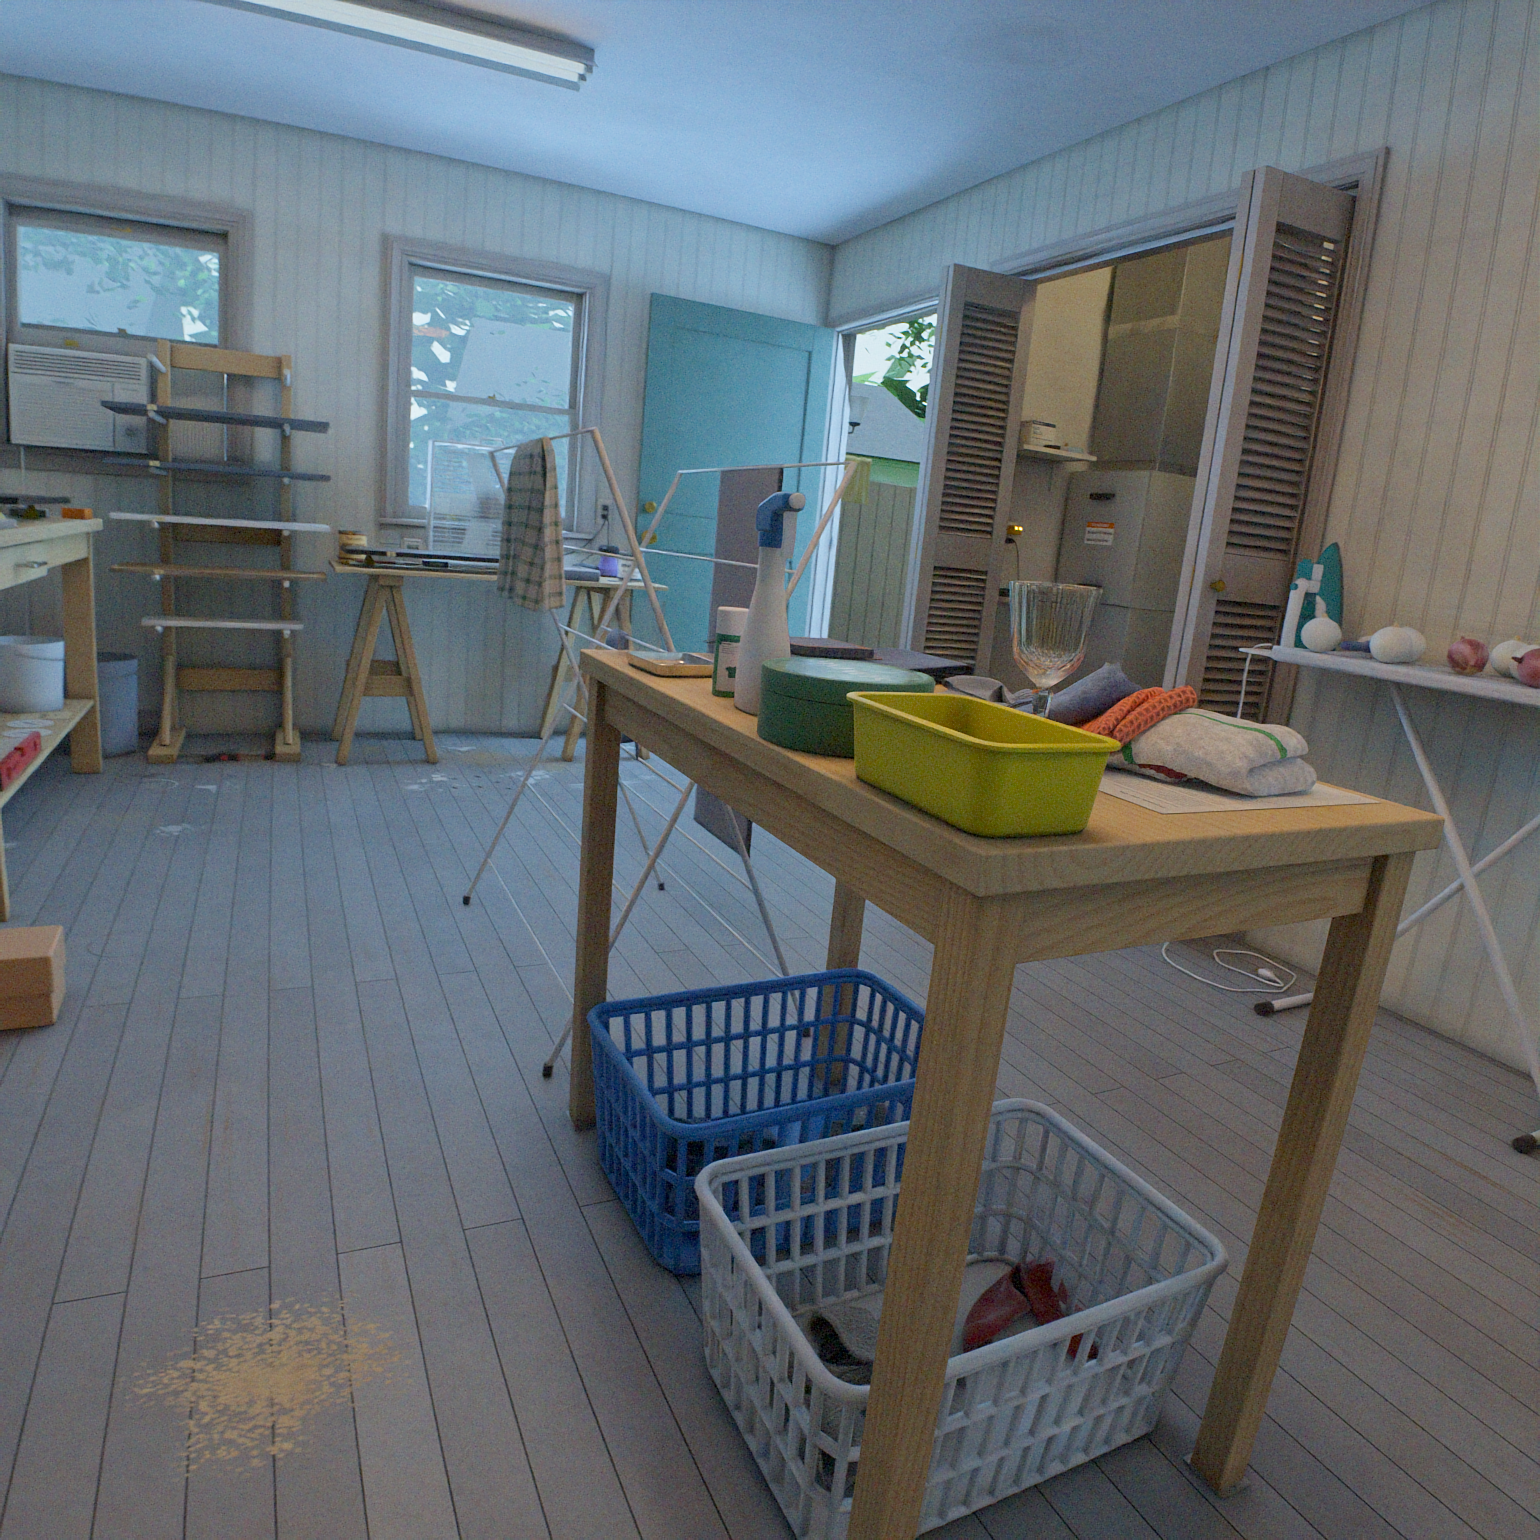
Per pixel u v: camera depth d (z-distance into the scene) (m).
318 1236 1.346
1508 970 2.168
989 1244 1.465
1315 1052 0.969
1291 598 2.405
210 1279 1.243
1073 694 1.014
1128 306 3.995
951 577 3.783
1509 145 2.099
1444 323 2.258
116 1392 1.059
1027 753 0.677
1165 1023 2.254
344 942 2.281
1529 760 2.126
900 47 2.793
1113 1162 1.267
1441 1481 1.089
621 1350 1.209
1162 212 2.987
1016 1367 1.228
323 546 4.150
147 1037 1.792
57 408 3.552
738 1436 1.101
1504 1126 1.901
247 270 3.773
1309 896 0.878
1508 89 2.090
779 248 4.694
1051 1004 2.306
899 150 3.558
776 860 3.173
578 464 4.536
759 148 3.663
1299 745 0.946
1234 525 2.573
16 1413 1.012
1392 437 2.388
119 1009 1.877
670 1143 1.509
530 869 2.883
